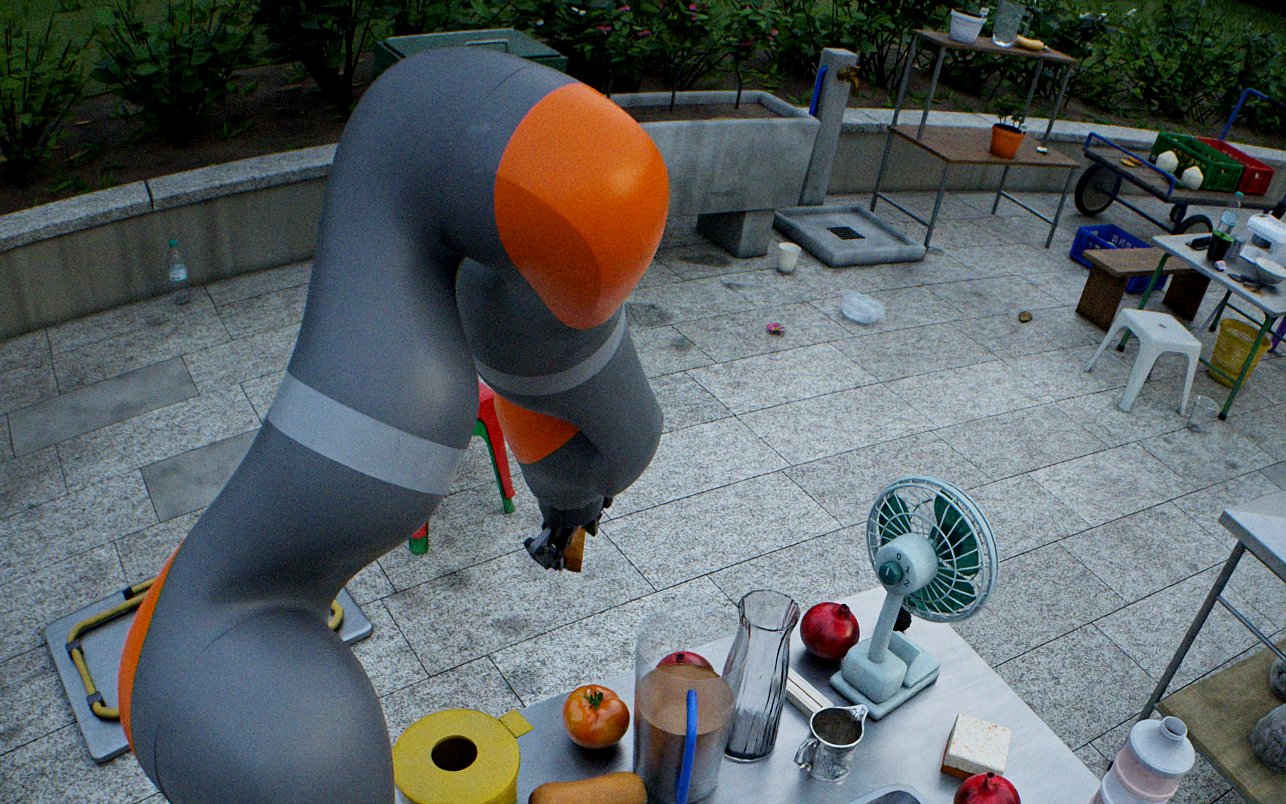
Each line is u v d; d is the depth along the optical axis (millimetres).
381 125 529
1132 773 1173
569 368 768
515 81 526
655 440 963
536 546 1143
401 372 576
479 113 521
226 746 598
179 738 598
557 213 550
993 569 1185
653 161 575
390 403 577
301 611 671
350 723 652
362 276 556
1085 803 1337
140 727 613
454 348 607
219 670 603
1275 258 3748
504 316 688
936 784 1299
